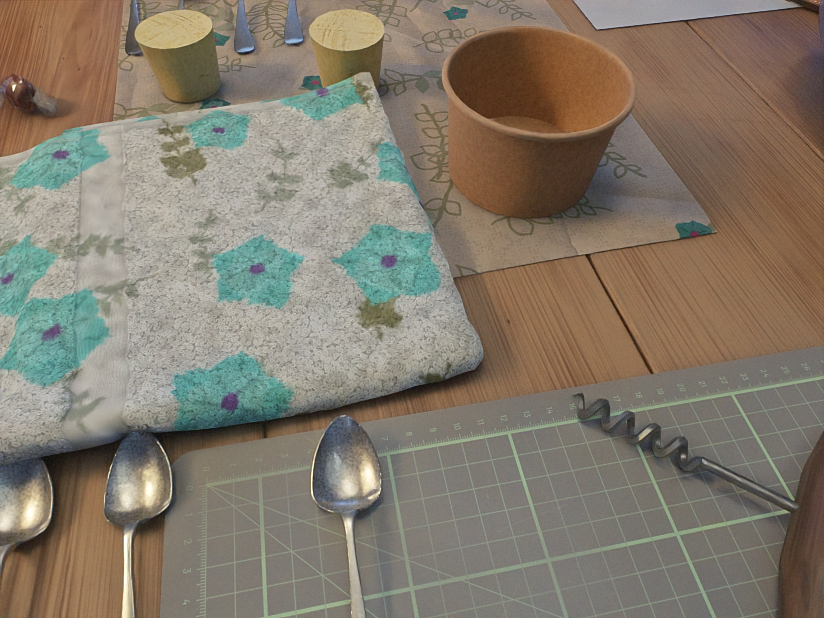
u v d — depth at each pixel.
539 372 0.258
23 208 0.296
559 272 0.293
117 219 0.285
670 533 0.215
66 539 0.212
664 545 0.212
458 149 0.301
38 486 0.220
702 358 0.265
